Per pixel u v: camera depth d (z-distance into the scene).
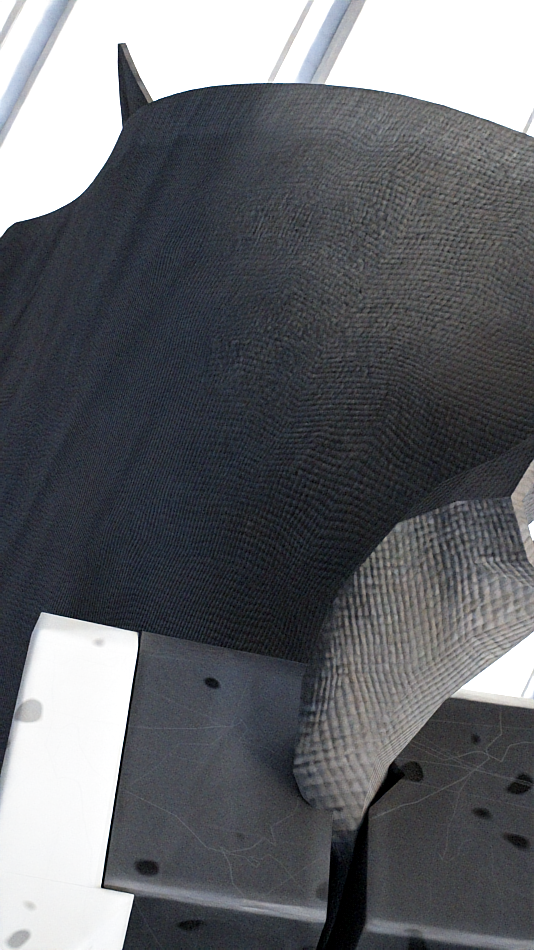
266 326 0.114
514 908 0.074
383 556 0.074
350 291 0.111
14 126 0.347
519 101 0.367
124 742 0.079
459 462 0.098
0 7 0.345
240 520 0.106
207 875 0.073
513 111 0.367
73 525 0.128
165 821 0.075
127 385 0.127
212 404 0.115
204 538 0.108
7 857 0.071
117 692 0.080
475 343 0.104
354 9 0.360
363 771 0.076
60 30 0.348
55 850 0.072
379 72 0.361
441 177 0.113
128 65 0.161
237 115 0.130
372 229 0.113
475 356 0.103
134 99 0.159
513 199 0.110
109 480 0.124
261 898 0.073
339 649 0.075
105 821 0.074
